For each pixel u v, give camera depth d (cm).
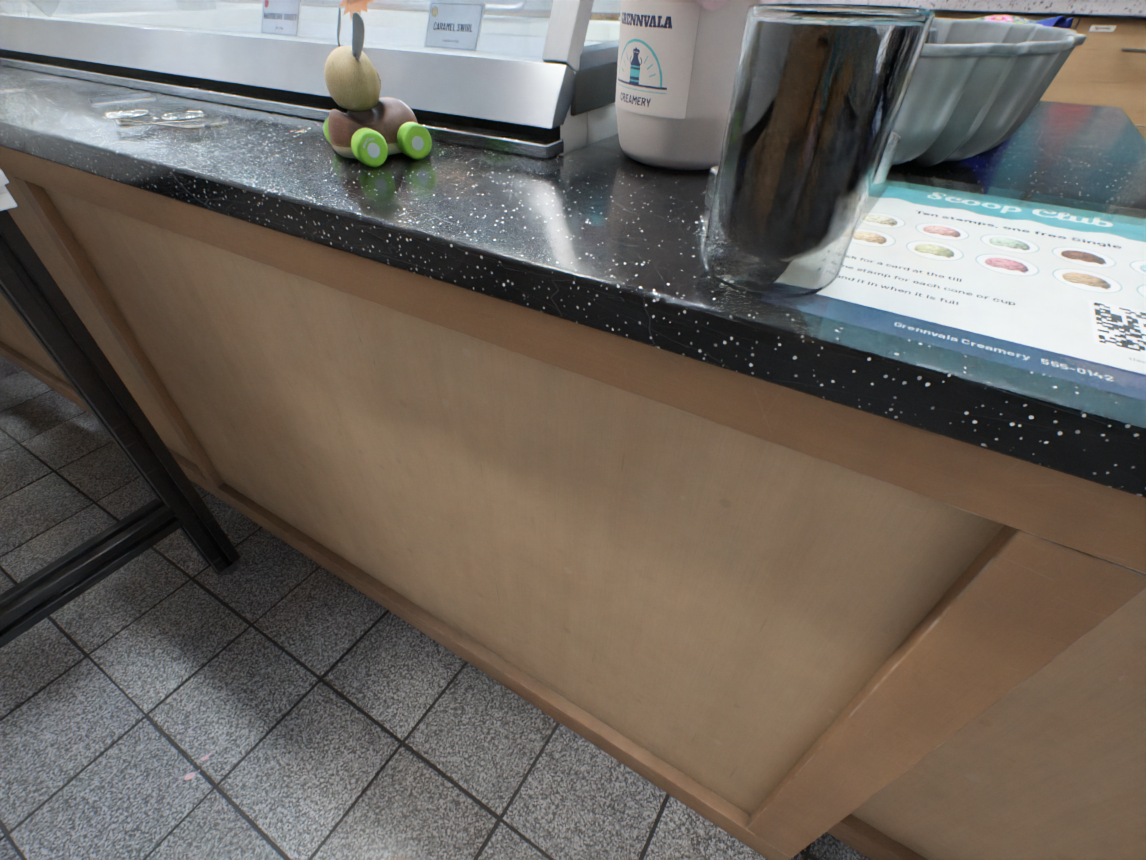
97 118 65.7
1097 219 40.2
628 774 85.6
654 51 43.1
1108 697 44.3
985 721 53.0
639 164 51.1
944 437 29.6
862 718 47.5
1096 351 26.3
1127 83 138.5
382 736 89.7
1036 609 32.6
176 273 74.2
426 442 64.3
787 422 34.3
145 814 81.3
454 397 55.8
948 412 25.9
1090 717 46.4
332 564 109.7
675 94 44.1
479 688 95.7
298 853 77.8
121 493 130.8
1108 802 50.7
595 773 85.7
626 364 38.6
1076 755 49.5
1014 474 28.7
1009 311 29.3
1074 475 24.6
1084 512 28.0
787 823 67.3
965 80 42.7
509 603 78.5
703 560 49.5
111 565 92.0
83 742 88.8
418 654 100.4
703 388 36.2
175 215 61.0
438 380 55.5
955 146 46.3
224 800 82.8
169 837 79.2
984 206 42.3
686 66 42.7
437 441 62.8
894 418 27.5
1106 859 55.1
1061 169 50.3
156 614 106.4
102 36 82.6
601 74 54.4
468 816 81.3
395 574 98.2
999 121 45.6
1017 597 32.8
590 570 61.2
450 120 58.0
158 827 80.1
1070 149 55.9
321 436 79.9
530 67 51.0
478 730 90.4
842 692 49.8
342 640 102.5
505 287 36.5
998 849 63.5
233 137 58.6
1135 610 39.1
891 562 38.6
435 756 87.4
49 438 145.9
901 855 73.1
